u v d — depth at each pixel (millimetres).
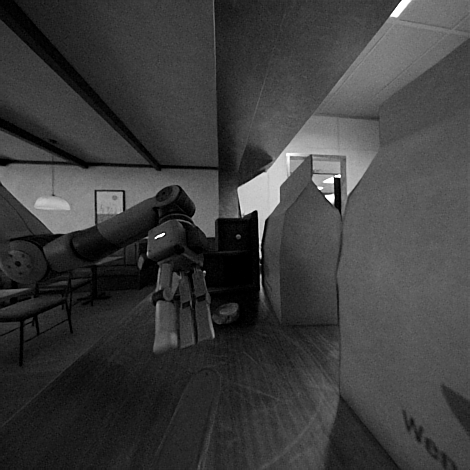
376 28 376
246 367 184
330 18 357
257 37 297
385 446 113
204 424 125
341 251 154
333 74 486
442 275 84
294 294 266
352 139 2471
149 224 287
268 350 210
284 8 259
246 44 308
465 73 110
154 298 160
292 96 563
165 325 148
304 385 162
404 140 141
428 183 98
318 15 351
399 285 102
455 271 80
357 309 133
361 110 2340
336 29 377
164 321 150
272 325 265
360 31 381
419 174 106
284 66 459
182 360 196
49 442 121
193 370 182
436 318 85
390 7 341
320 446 116
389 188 121
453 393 79
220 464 108
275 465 107
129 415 138
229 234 421
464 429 76
